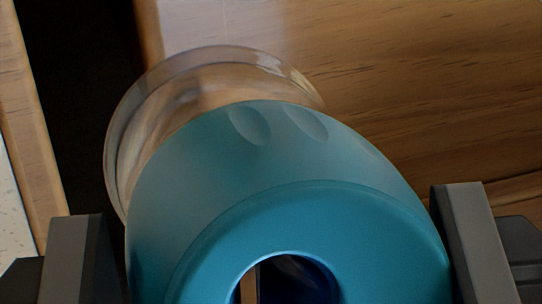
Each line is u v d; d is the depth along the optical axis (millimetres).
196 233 150
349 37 362
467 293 151
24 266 167
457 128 403
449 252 159
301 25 354
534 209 415
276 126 166
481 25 374
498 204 419
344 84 375
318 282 163
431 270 155
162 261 154
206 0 338
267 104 179
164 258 154
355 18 358
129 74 715
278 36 354
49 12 755
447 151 409
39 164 348
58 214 364
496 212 415
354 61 370
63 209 363
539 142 420
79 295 155
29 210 360
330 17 355
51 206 361
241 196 150
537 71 395
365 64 372
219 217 149
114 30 742
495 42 381
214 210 151
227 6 342
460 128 403
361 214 150
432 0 362
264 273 173
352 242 152
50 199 359
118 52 728
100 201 649
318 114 177
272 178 151
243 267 150
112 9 690
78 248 162
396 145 400
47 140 344
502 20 376
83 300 154
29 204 358
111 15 752
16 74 324
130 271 173
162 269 154
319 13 353
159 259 155
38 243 370
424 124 397
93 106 698
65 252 162
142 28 341
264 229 148
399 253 153
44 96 705
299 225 149
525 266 161
